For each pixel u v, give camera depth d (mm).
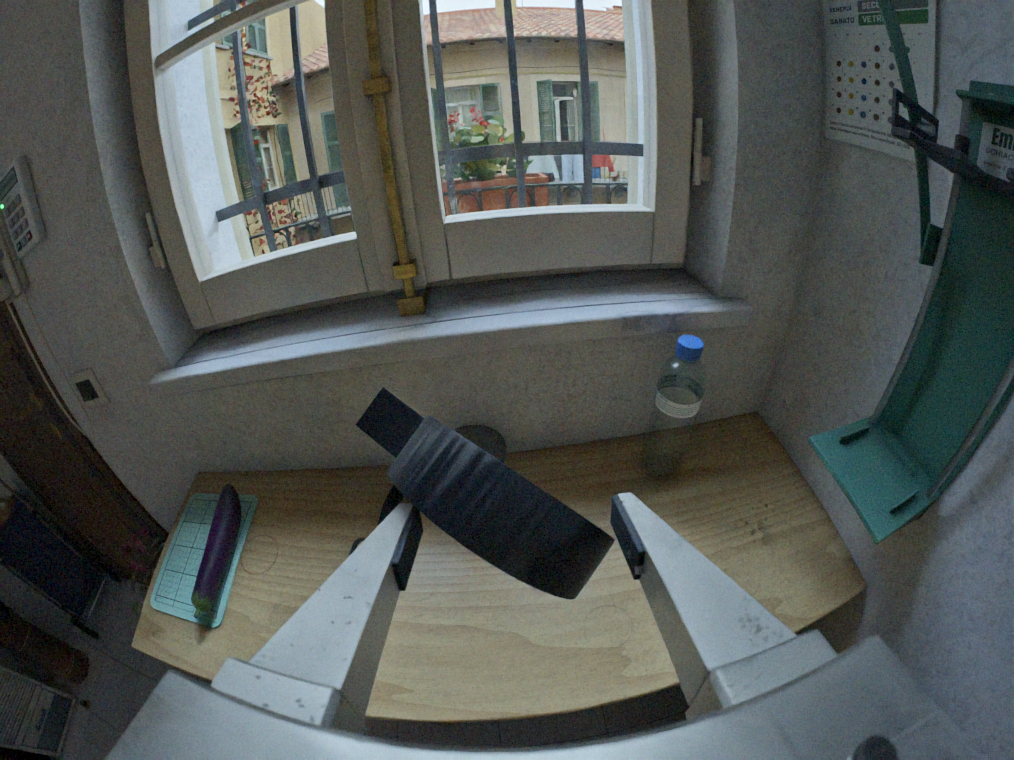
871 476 249
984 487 143
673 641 69
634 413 559
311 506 500
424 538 459
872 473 251
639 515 110
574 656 324
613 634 339
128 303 346
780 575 351
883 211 256
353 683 56
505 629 356
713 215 423
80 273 293
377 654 71
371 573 87
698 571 80
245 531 451
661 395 435
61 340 339
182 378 396
